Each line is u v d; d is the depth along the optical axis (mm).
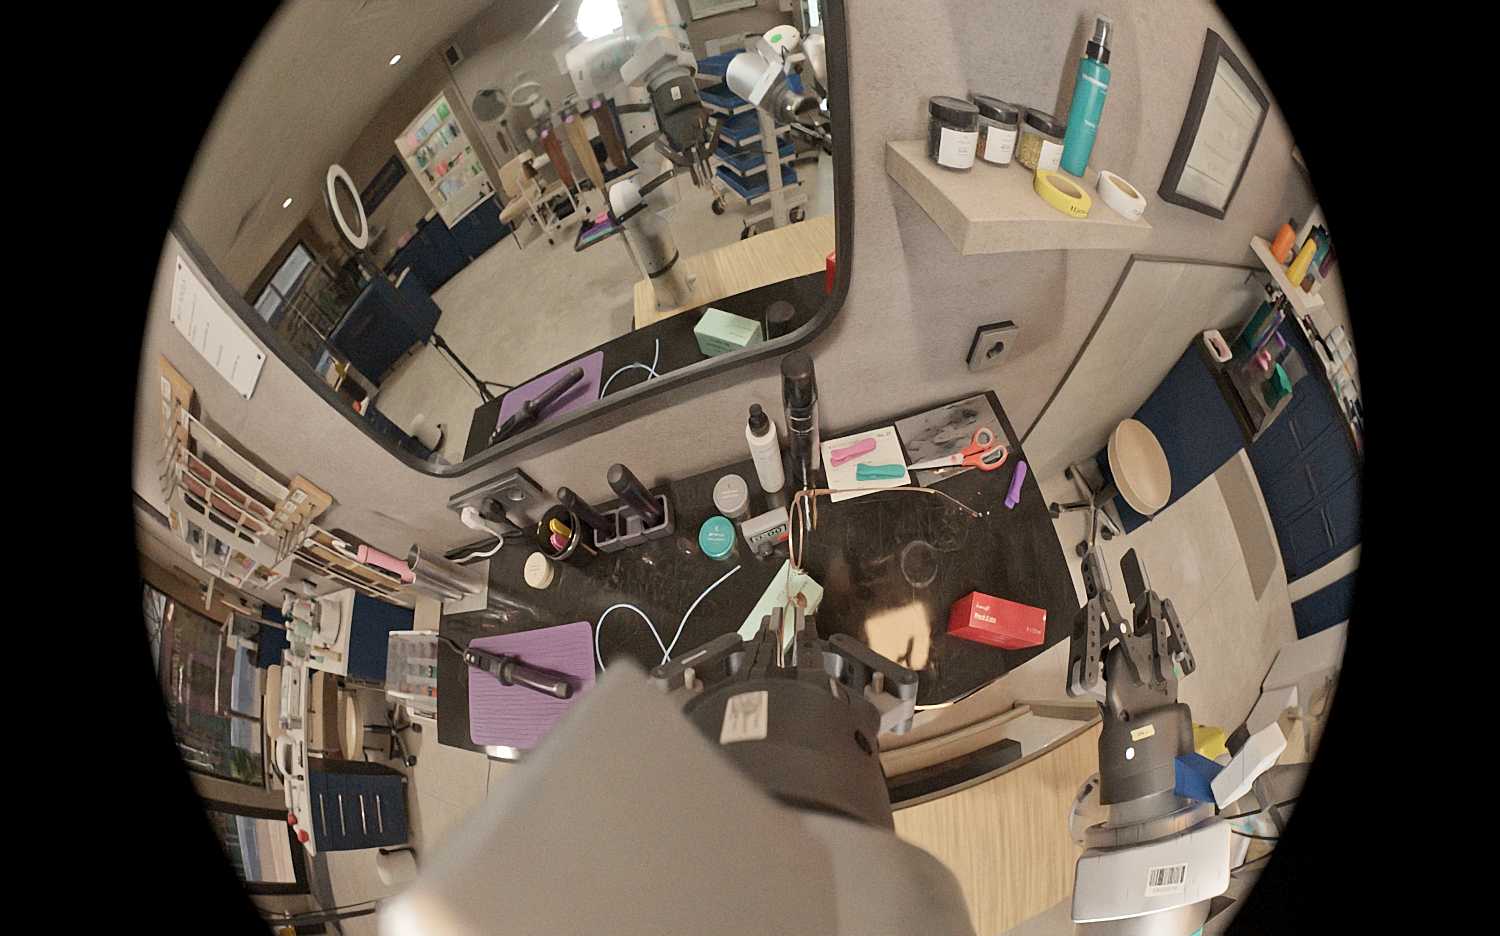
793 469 605
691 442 621
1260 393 371
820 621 531
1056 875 340
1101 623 174
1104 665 156
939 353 541
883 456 619
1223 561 768
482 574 686
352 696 993
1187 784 57
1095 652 151
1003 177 220
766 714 87
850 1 162
